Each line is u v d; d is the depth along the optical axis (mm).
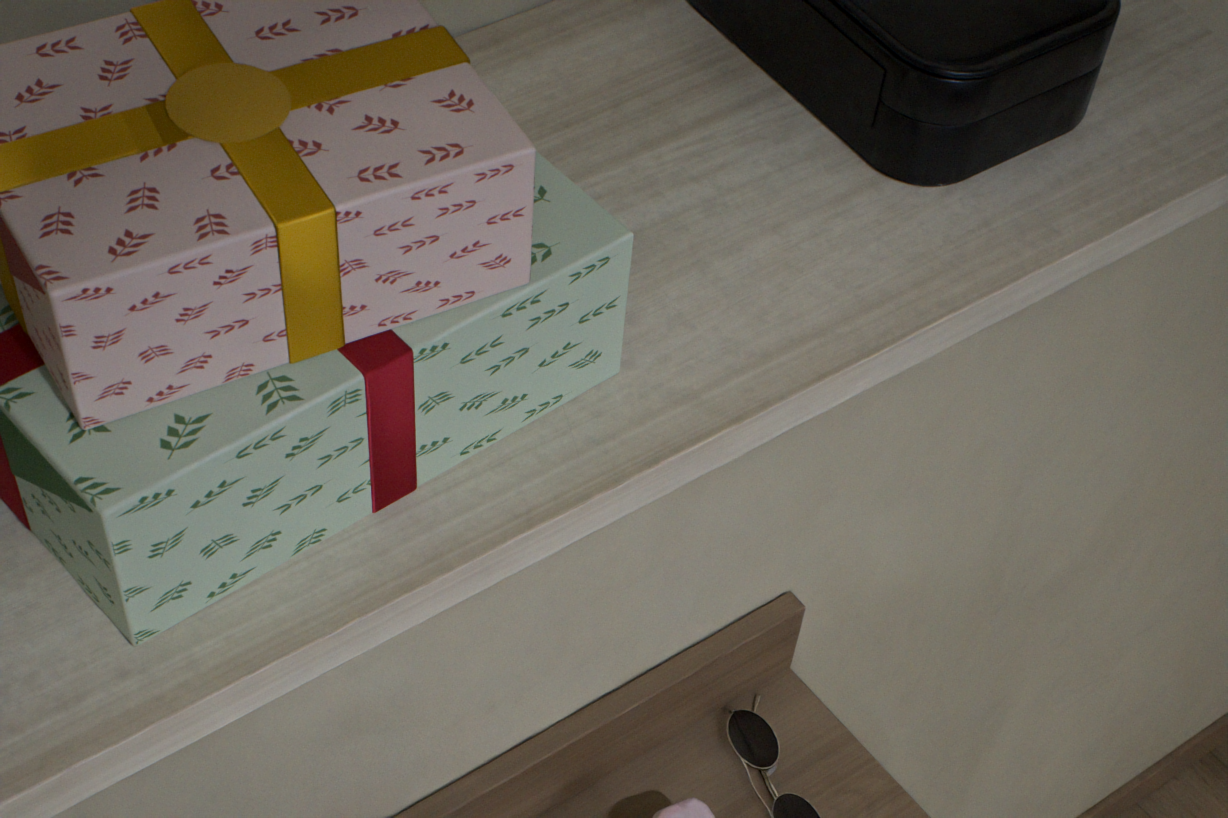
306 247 491
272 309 502
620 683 1204
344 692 997
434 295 532
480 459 591
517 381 579
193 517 514
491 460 591
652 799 1242
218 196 484
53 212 474
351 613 553
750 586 1223
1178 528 1713
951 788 1854
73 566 539
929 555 1380
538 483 588
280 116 501
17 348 513
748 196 673
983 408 1253
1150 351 1366
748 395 619
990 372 1219
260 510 533
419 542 570
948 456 1273
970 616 1530
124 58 509
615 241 565
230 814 1013
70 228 471
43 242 468
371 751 1062
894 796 1266
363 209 492
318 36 523
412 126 507
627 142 681
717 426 610
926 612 1460
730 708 1273
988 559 1462
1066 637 1736
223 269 482
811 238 664
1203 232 1272
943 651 1550
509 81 692
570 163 671
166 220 477
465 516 578
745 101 701
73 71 503
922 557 1374
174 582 528
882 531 1294
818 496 1190
